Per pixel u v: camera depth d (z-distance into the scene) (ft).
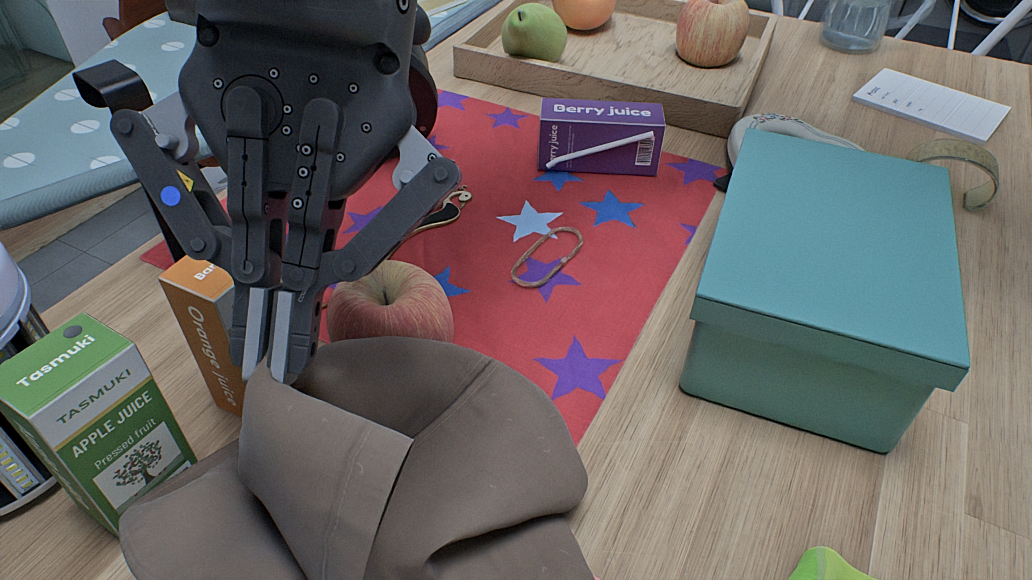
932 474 1.285
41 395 0.946
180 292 1.121
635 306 1.591
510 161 2.025
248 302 0.841
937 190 1.455
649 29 2.706
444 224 1.791
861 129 2.212
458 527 1.080
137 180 2.208
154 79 2.564
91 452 1.026
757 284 1.226
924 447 1.328
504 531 1.158
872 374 1.195
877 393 1.217
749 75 2.220
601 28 2.702
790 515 1.218
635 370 1.454
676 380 1.436
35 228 6.457
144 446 1.111
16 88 8.415
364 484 0.790
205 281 1.120
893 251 1.303
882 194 1.440
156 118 0.819
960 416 1.385
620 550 1.163
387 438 0.809
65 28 6.354
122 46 2.762
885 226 1.359
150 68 2.628
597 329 1.535
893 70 2.487
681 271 1.688
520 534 1.149
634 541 1.176
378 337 1.172
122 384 1.028
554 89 2.284
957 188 1.979
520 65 2.279
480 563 1.119
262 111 0.777
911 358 1.128
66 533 1.164
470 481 1.151
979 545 1.184
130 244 6.319
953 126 2.200
